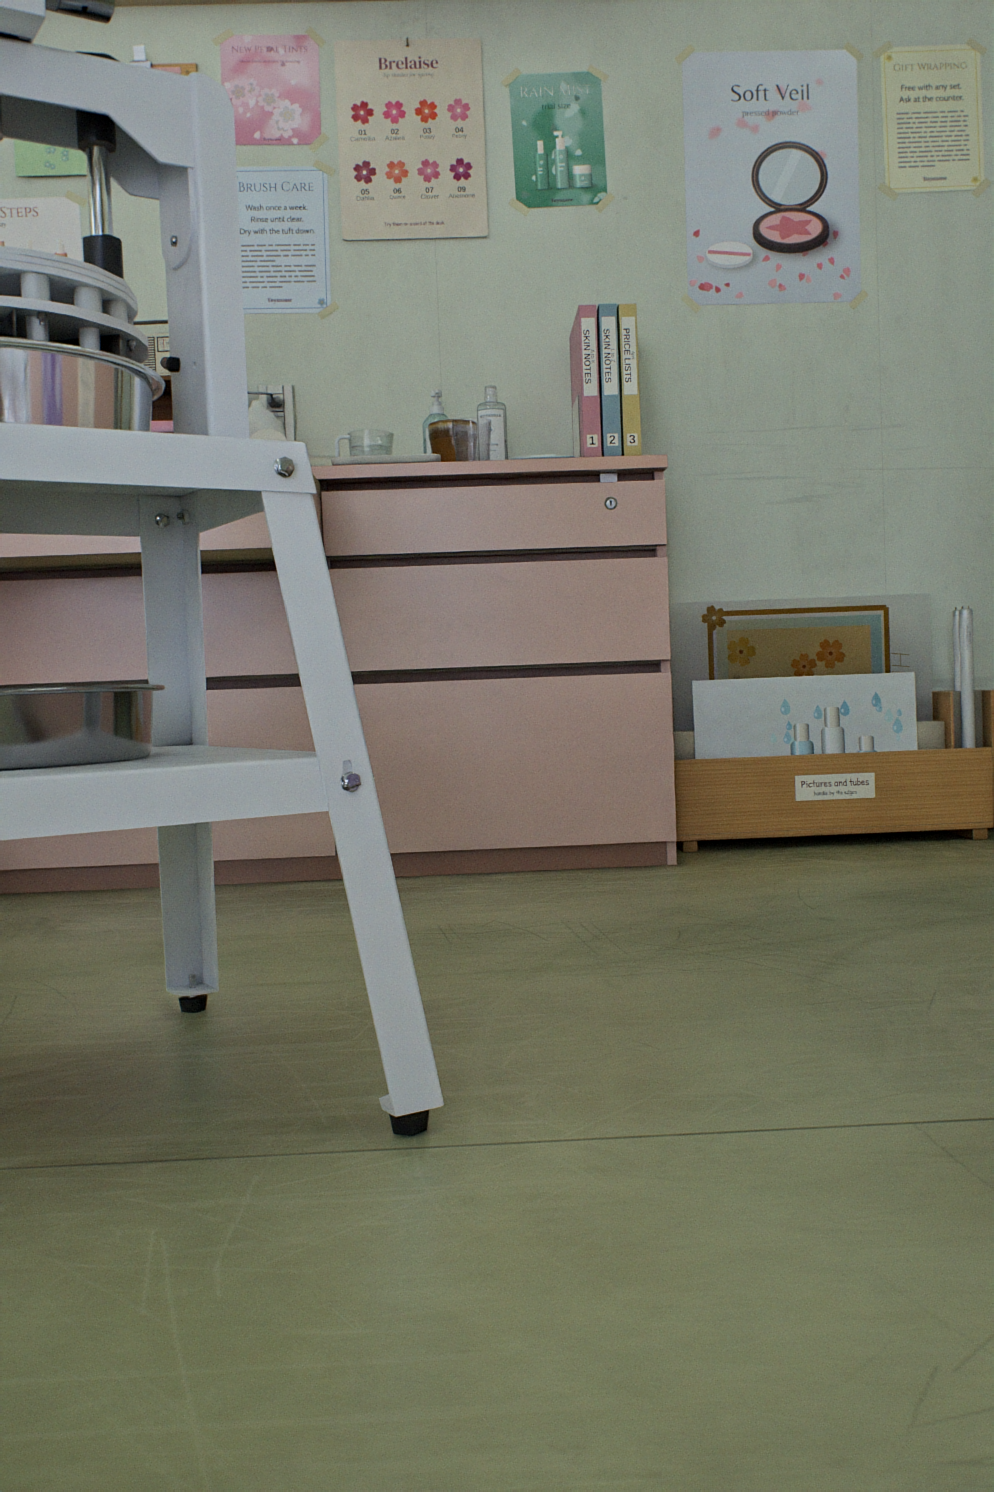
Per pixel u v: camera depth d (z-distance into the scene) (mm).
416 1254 838
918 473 2848
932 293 2832
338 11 2763
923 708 2794
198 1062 1296
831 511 2845
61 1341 743
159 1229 893
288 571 1067
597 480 2513
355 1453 623
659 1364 693
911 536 2854
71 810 954
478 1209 906
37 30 1062
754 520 2840
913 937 1762
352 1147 1039
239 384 1169
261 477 1066
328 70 2768
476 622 2474
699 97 2795
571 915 2027
